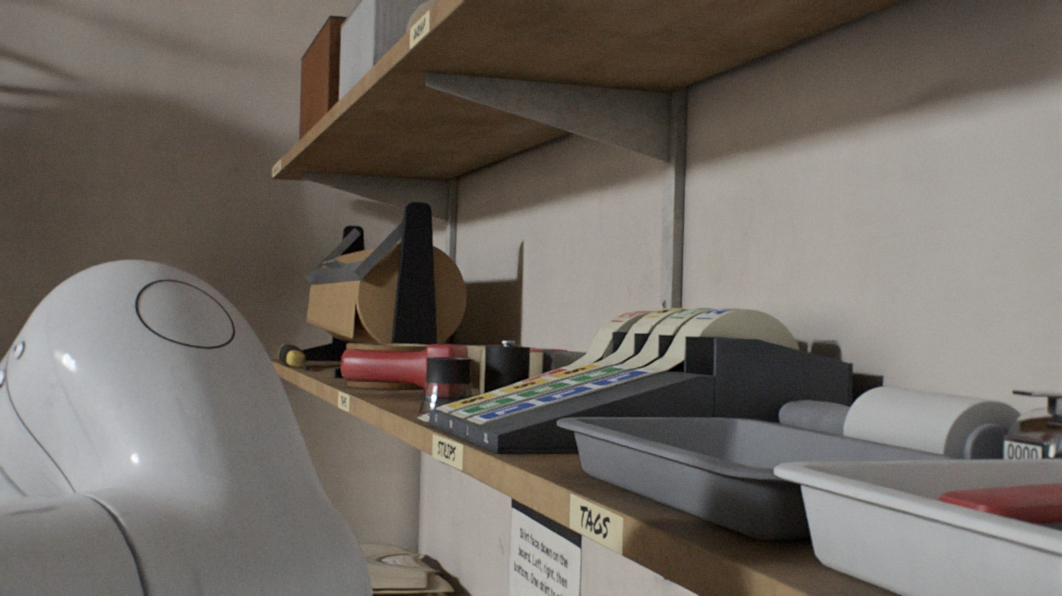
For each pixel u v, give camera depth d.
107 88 2.050
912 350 0.817
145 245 2.067
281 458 0.372
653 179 1.240
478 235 1.875
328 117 1.454
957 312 0.774
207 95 2.098
